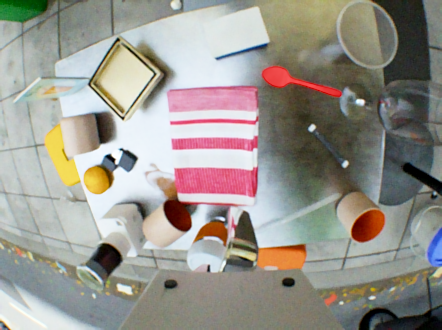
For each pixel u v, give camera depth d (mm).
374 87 324
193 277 95
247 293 79
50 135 728
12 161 1273
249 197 408
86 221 1277
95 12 858
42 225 1414
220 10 330
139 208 472
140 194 469
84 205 1234
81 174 483
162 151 428
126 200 481
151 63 340
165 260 1256
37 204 1346
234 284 88
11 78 1052
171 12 822
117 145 441
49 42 938
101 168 466
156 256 1256
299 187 407
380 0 643
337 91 335
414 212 909
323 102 351
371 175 374
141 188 463
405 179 792
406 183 800
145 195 467
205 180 419
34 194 1317
